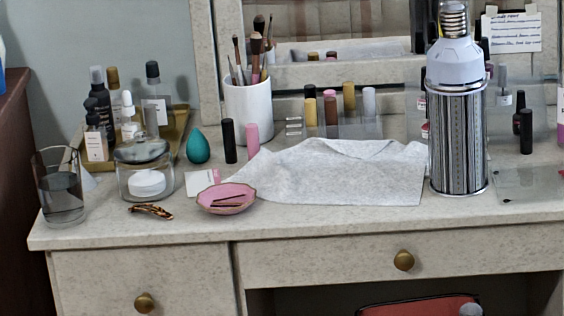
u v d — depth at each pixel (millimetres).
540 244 1889
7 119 2065
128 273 1855
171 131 2134
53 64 2191
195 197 1914
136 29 2178
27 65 2188
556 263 1904
